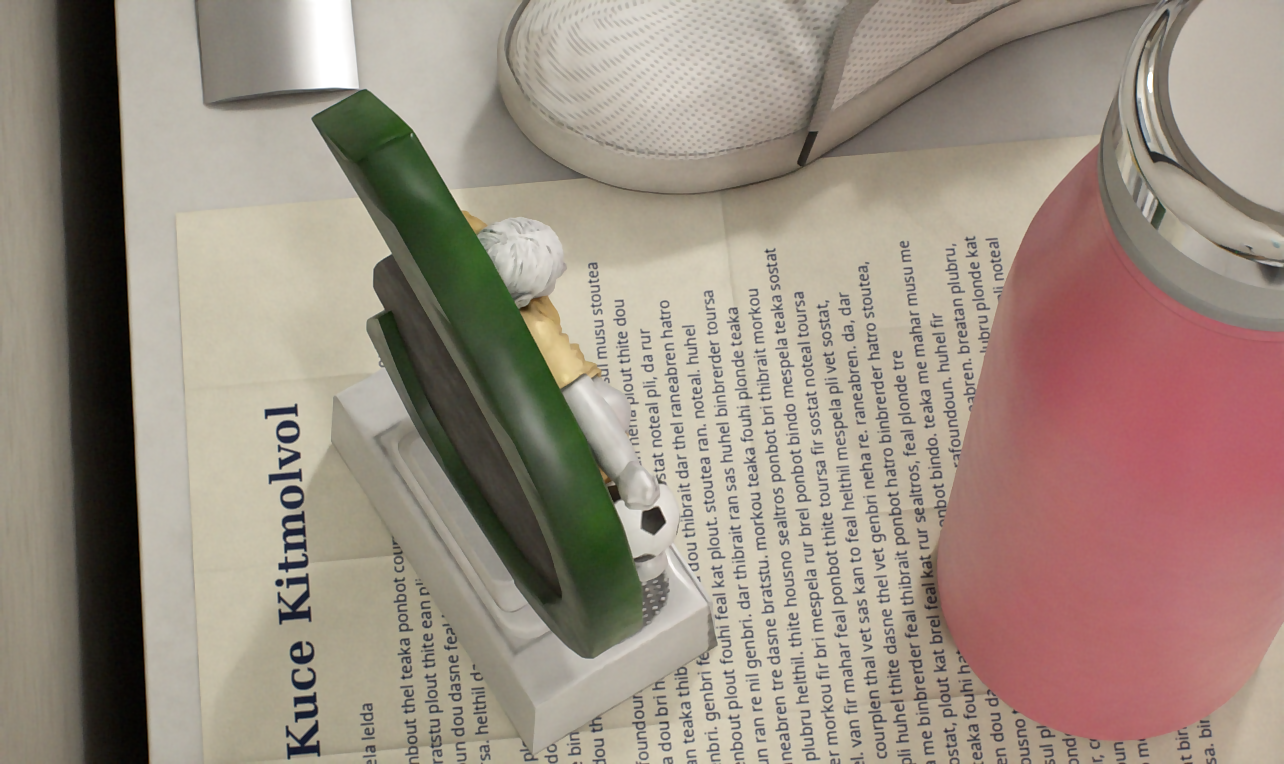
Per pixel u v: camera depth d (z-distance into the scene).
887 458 0.726
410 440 0.691
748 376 0.733
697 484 0.723
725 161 0.734
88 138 0.857
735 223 0.747
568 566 0.615
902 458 0.726
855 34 0.727
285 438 0.726
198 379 0.731
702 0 0.726
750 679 0.706
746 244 0.745
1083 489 0.586
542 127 0.732
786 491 0.723
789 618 0.712
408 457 0.689
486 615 0.683
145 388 0.731
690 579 0.688
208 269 0.741
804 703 0.704
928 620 0.712
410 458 0.688
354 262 0.742
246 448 0.725
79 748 0.732
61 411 0.752
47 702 0.687
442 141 0.754
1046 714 0.689
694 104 0.724
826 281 0.742
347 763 0.699
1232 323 0.527
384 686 0.705
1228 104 0.510
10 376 0.675
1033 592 0.639
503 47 0.735
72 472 0.763
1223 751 0.701
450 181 0.751
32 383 0.707
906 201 0.749
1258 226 0.504
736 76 0.724
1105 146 0.531
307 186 0.750
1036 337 0.573
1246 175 0.506
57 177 0.783
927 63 0.745
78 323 0.800
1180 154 0.507
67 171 0.805
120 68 0.761
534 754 0.699
